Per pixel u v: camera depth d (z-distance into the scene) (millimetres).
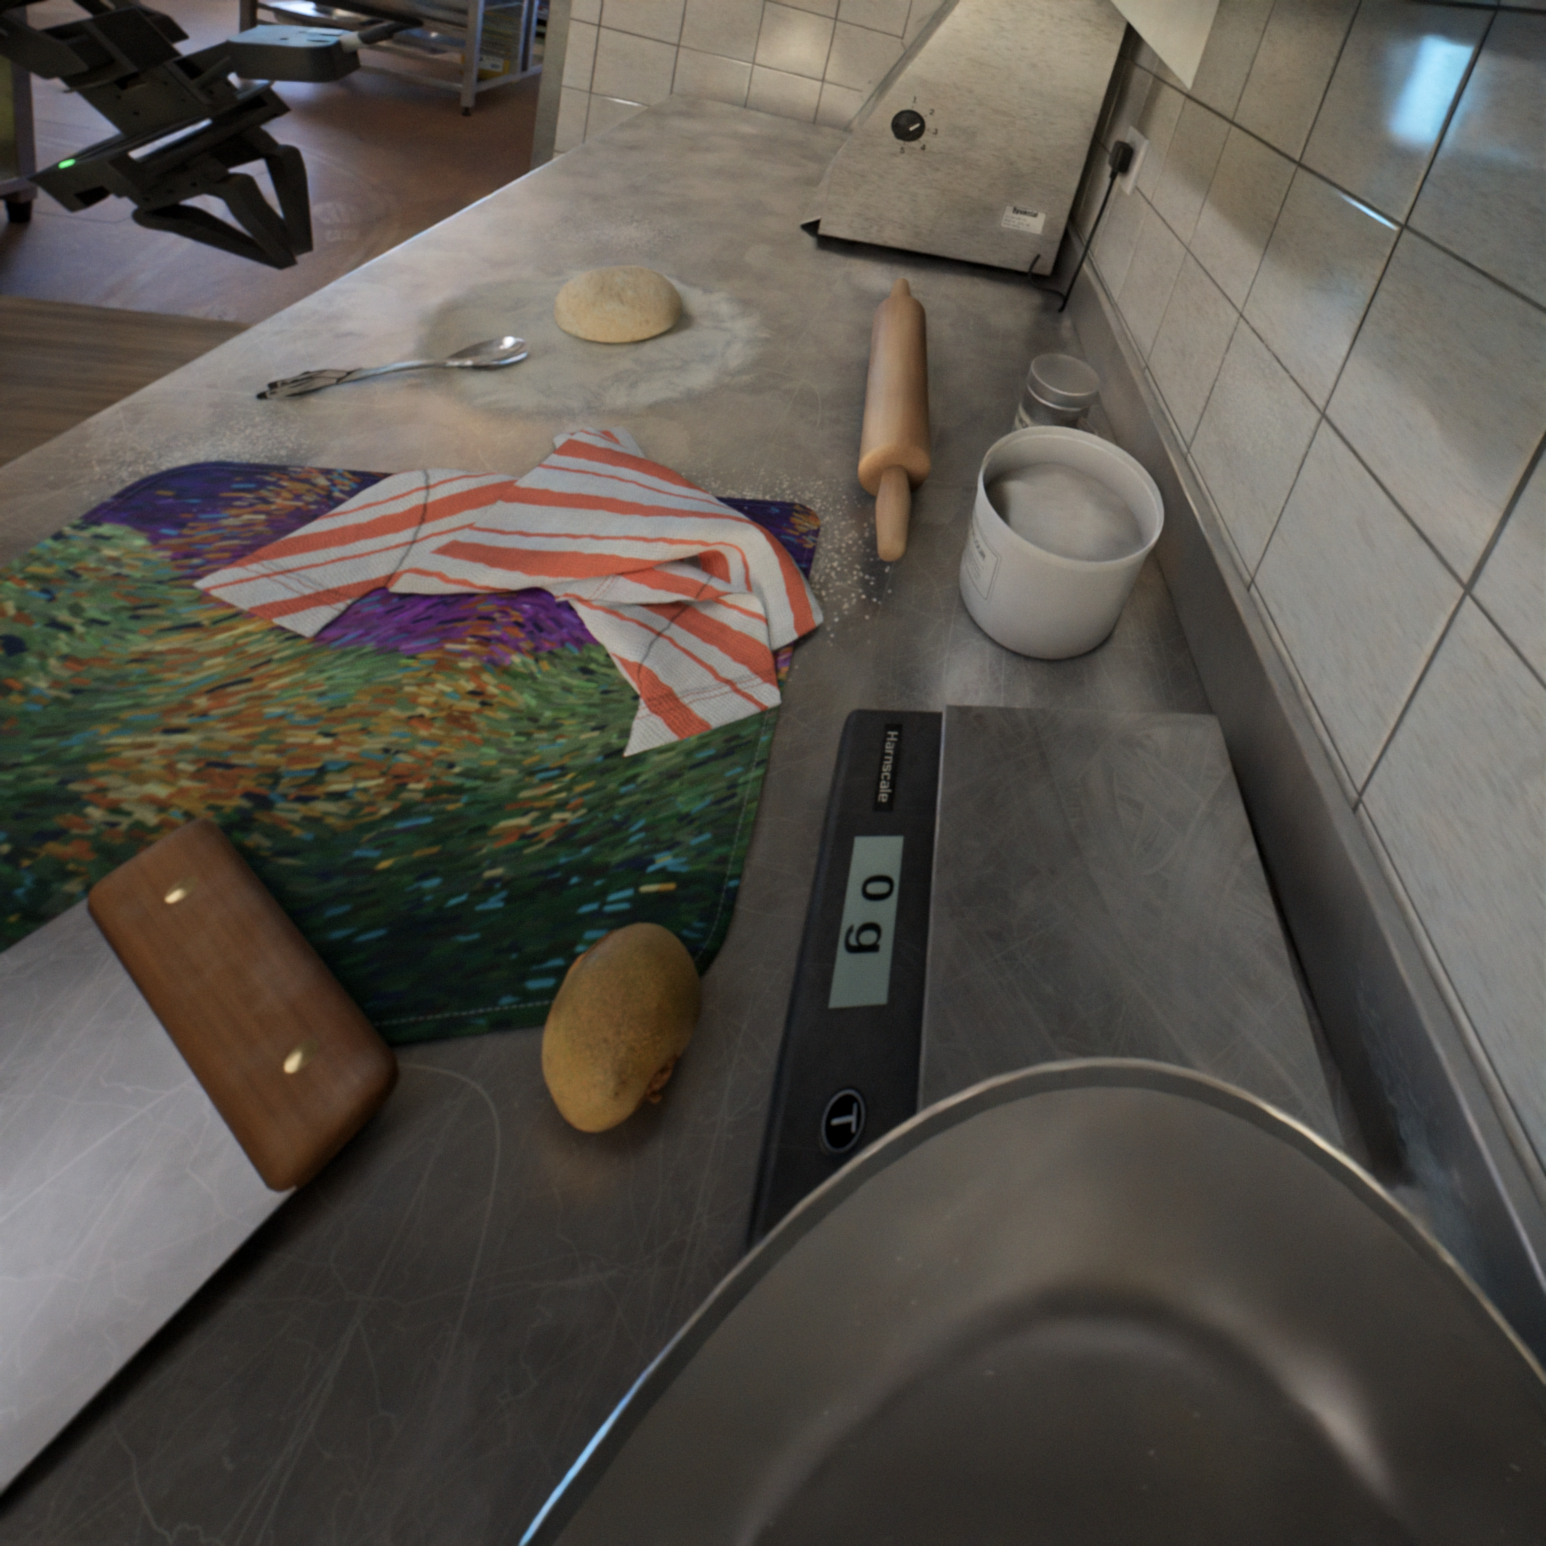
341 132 2678
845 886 336
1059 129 1075
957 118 1030
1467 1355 210
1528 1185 275
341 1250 232
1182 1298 233
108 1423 199
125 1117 236
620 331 683
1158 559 639
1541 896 300
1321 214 557
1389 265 472
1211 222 735
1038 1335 228
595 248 837
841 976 306
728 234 972
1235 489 584
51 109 2254
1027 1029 305
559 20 1469
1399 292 458
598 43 1502
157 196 445
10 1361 199
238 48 441
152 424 472
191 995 255
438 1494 203
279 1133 235
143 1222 221
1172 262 806
